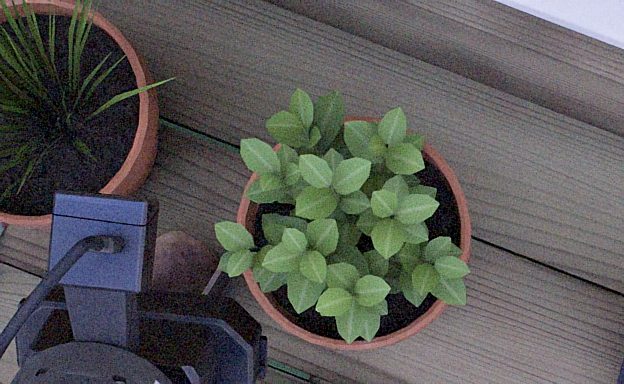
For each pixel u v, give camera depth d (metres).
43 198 0.778
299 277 0.703
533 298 0.860
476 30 0.735
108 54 0.705
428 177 0.775
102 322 0.698
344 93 0.869
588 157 0.865
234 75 0.870
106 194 0.692
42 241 0.864
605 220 0.863
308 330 0.771
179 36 0.872
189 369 0.727
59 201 0.682
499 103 0.868
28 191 0.780
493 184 0.864
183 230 0.864
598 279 0.860
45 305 0.760
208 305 0.770
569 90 0.792
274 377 0.858
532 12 0.603
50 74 0.767
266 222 0.745
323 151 0.748
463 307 0.860
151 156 0.837
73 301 0.692
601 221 0.863
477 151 0.866
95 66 0.781
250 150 0.681
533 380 0.856
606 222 0.862
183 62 0.871
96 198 0.681
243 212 0.758
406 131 0.760
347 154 0.745
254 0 0.873
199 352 0.740
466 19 0.729
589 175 0.864
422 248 0.738
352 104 0.868
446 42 0.791
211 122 0.868
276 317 0.754
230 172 0.866
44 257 0.863
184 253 0.826
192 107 0.869
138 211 0.681
